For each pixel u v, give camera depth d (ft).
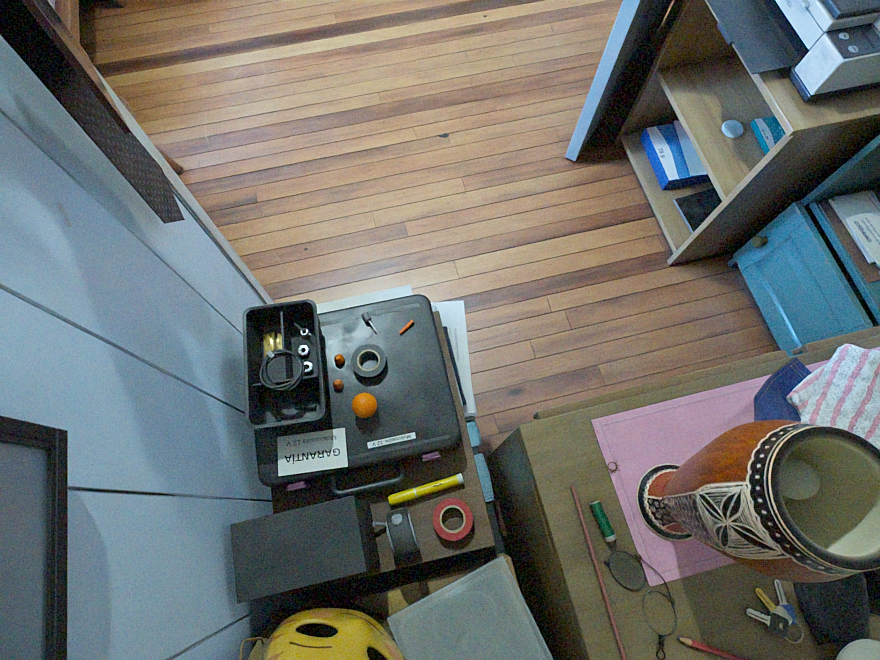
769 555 1.314
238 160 5.697
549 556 2.240
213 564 1.941
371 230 5.386
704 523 1.508
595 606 2.004
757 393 2.227
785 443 1.299
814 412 2.200
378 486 2.552
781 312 4.620
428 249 5.307
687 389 2.309
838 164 4.002
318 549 2.042
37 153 1.443
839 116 3.353
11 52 1.434
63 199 1.517
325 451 2.503
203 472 2.042
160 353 1.907
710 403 2.282
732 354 4.921
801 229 4.187
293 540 2.054
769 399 2.206
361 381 2.636
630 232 5.381
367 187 5.574
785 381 2.306
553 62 6.209
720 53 4.740
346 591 2.845
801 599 2.002
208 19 6.449
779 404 2.221
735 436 1.467
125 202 1.911
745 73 4.730
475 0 6.575
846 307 3.942
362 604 2.566
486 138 5.807
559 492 2.153
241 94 6.026
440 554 2.526
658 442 2.223
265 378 2.454
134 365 1.705
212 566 1.929
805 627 1.979
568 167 5.670
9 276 1.220
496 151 5.744
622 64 4.924
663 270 5.227
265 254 5.285
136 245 1.918
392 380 2.638
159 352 1.901
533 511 2.364
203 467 2.053
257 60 6.211
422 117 5.910
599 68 4.527
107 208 1.767
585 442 2.226
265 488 2.776
